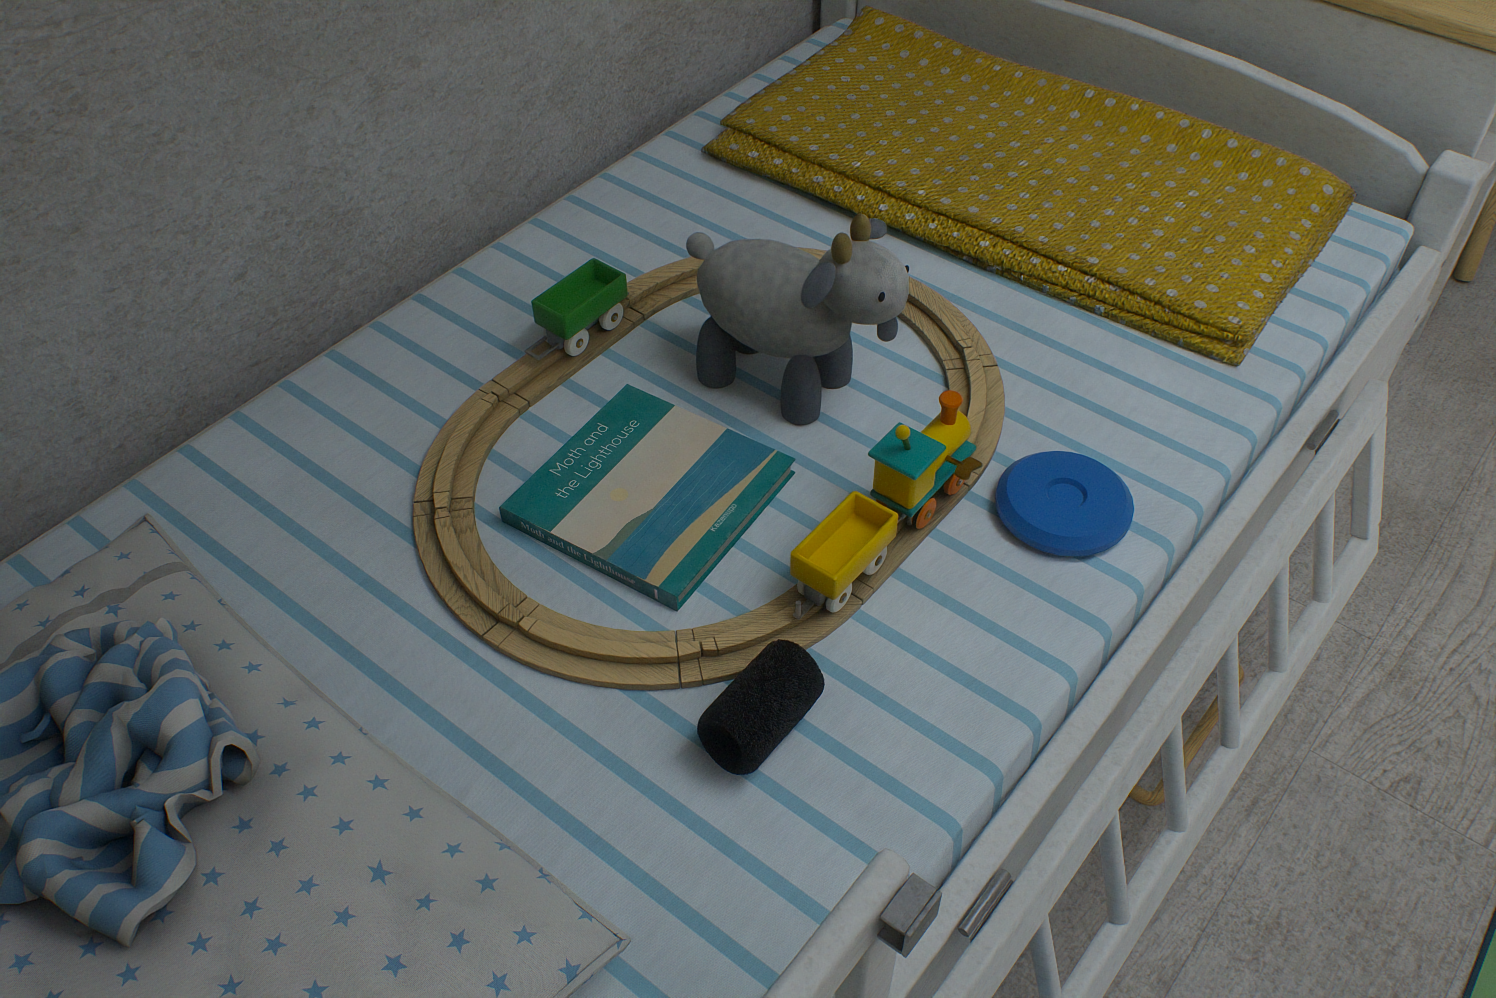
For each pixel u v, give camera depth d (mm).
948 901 816
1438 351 1729
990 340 1141
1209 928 1190
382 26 1099
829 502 1012
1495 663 1387
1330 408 1123
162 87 967
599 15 1301
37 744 767
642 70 1392
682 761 856
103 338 1025
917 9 1503
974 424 1046
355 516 1006
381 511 1009
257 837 735
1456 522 1523
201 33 972
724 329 1056
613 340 1137
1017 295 1184
